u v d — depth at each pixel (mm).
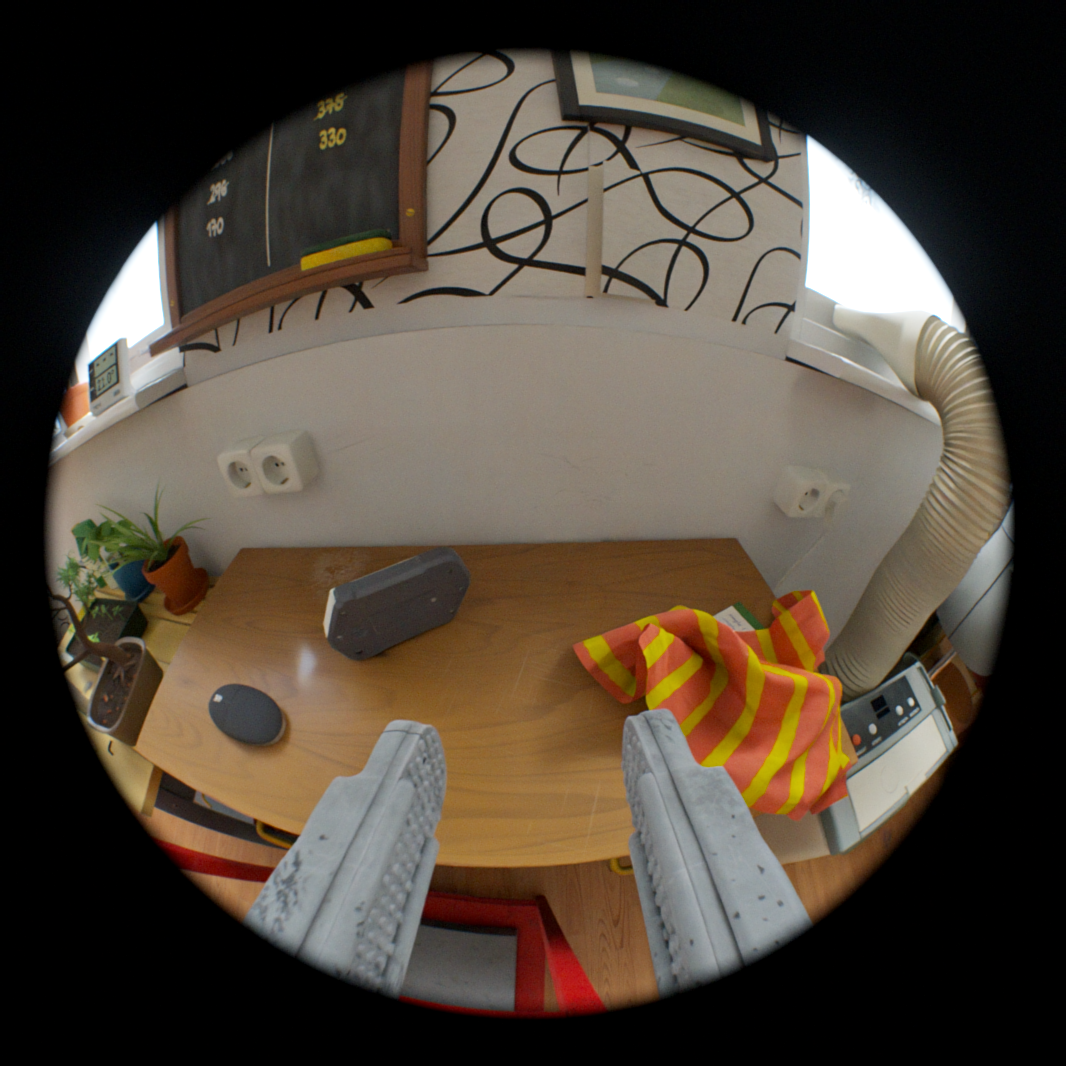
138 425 283
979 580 245
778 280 261
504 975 289
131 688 203
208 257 188
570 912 547
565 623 347
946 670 513
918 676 319
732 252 250
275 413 323
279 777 195
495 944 359
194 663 262
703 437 374
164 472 341
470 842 181
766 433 368
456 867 656
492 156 194
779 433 368
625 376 329
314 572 395
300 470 334
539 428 364
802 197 181
